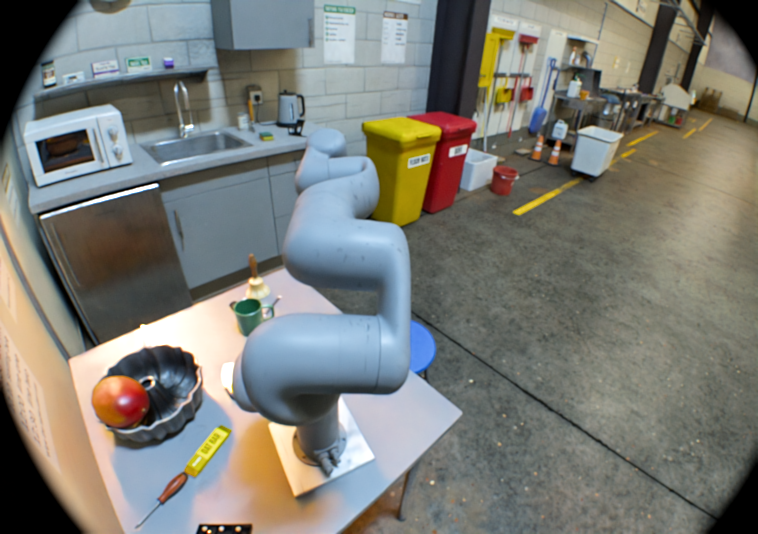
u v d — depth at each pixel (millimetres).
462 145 3272
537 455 1557
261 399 342
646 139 7998
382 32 2900
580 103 5729
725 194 5153
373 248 382
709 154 7700
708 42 18163
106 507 791
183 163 1758
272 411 354
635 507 1352
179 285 1999
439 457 1530
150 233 1756
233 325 1104
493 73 4230
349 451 790
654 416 1744
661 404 1809
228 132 2257
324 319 366
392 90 3281
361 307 2315
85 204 1477
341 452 777
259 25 1947
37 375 786
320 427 694
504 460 1532
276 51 2374
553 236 3350
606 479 1463
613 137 4923
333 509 695
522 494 1407
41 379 806
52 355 1033
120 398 678
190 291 2179
